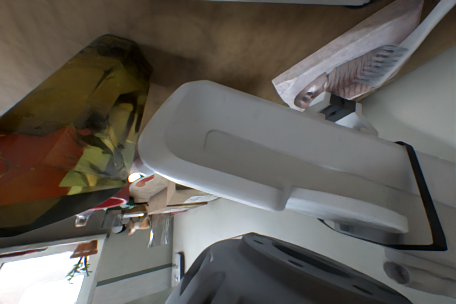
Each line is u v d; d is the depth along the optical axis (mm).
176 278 678
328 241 193
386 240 70
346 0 66
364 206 51
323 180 70
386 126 161
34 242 739
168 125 60
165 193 435
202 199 354
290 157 73
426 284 67
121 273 797
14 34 83
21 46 89
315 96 126
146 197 550
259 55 113
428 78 140
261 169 67
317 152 74
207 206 559
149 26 88
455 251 63
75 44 91
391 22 89
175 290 57
